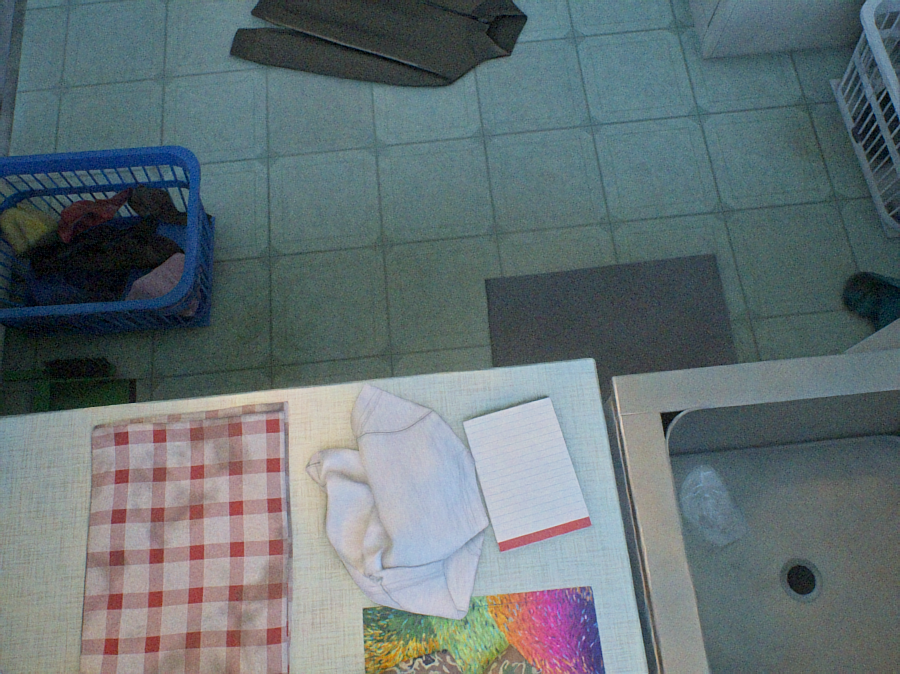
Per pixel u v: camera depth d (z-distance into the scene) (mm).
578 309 1832
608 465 820
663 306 1828
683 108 2025
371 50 2098
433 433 822
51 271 1754
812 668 991
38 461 842
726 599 1024
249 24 2169
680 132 1999
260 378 1805
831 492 1067
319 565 794
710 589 1028
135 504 816
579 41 2111
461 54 2085
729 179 1947
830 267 1855
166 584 787
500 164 1984
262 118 2057
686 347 1790
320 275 1892
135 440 838
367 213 1947
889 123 1778
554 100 2047
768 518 1058
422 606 763
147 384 1809
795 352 1784
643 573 794
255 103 2075
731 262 1868
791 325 1807
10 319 1672
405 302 1859
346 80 2091
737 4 1882
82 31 2180
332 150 2015
